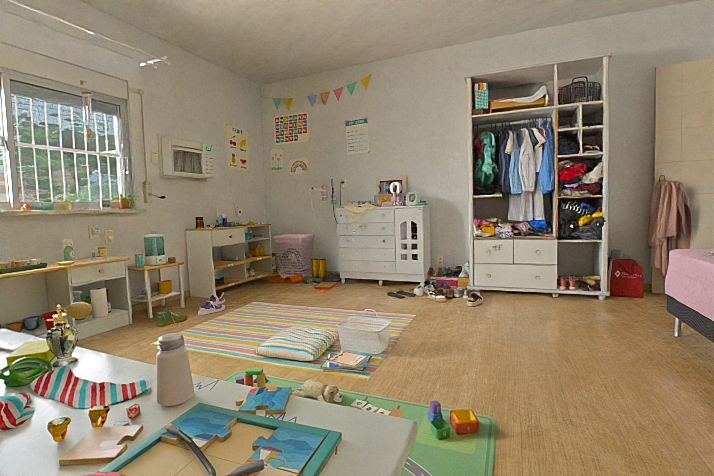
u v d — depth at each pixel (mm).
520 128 3684
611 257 3264
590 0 3056
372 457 427
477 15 3292
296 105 4743
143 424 506
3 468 412
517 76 3400
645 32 3215
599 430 1329
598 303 3022
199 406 534
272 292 3898
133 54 3235
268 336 2499
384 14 3237
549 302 3119
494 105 3381
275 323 2790
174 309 3306
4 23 2351
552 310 2881
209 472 386
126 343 2439
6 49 2380
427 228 4004
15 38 2412
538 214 3377
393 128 4248
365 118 4375
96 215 2949
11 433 483
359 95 4382
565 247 3610
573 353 2037
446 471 1154
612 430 1324
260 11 3110
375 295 3612
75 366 710
